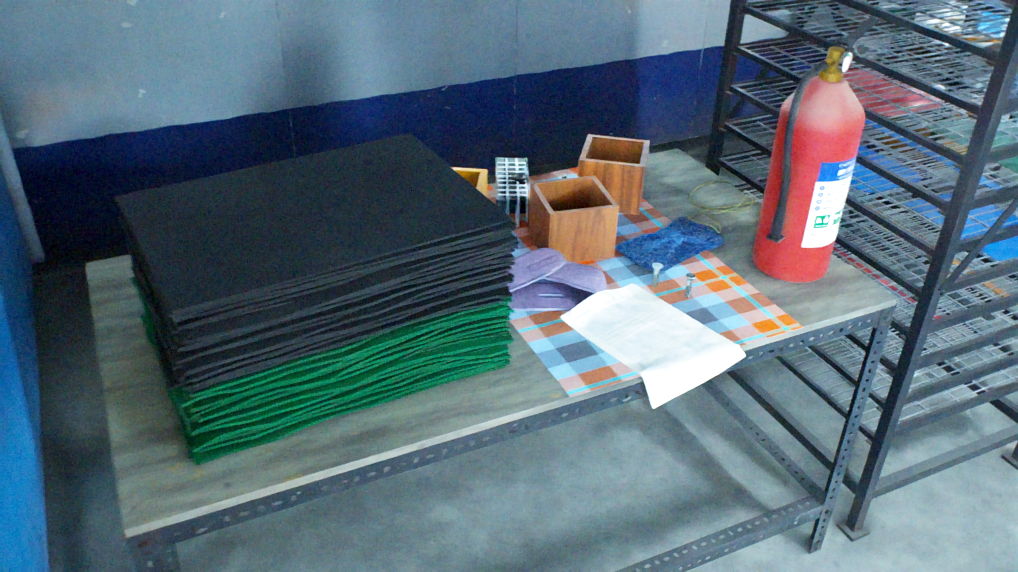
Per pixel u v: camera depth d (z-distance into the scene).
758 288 1.869
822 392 2.303
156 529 1.320
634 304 1.805
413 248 1.426
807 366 2.886
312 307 1.350
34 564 1.995
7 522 1.821
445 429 1.488
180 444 1.445
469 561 2.205
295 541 2.245
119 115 3.163
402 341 1.495
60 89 3.037
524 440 2.569
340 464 1.415
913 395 2.132
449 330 1.549
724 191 2.236
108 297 1.788
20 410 2.291
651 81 4.092
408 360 1.517
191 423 1.386
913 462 2.529
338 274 1.373
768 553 2.246
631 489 2.418
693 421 2.653
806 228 1.814
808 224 1.808
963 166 1.756
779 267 1.879
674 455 2.531
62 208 3.240
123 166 3.258
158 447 1.438
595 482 2.437
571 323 1.745
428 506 2.352
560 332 1.721
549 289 1.834
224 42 3.192
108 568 2.163
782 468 2.498
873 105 2.279
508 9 3.603
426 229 1.469
